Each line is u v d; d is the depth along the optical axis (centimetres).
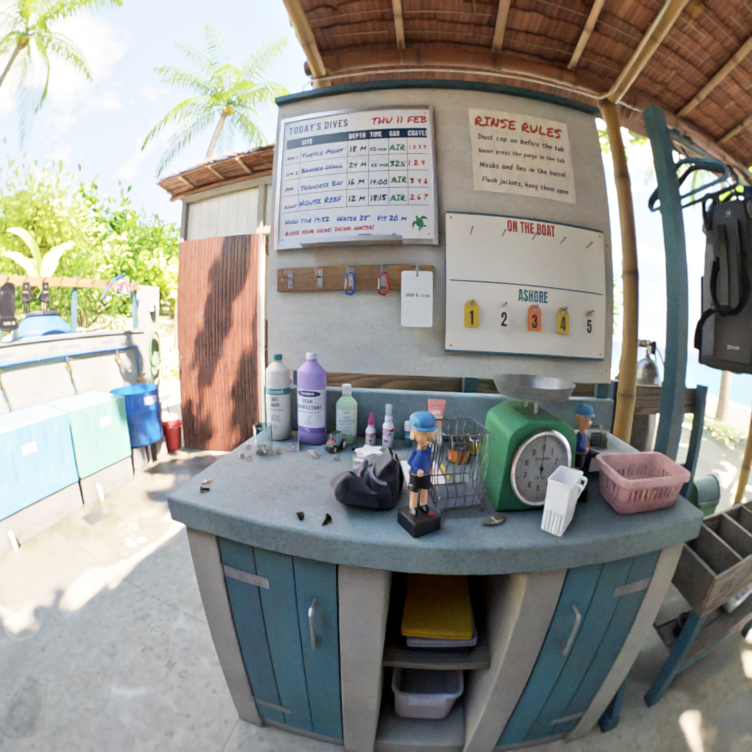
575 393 116.8
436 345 103.5
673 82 59.7
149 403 267.1
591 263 88.3
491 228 94.0
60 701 46.9
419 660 67.7
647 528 44.8
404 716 77.2
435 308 102.2
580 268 89.4
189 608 124.4
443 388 127.2
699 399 98.1
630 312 93.9
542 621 53.6
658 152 56.5
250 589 65.7
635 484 48.3
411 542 54.1
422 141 95.0
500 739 60.0
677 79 56.3
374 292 105.2
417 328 104.0
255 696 72.7
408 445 100.9
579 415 61.4
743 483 81.8
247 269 306.8
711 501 101.7
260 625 66.9
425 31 90.9
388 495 63.5
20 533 112.9
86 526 159.4
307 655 65.6
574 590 52.0
